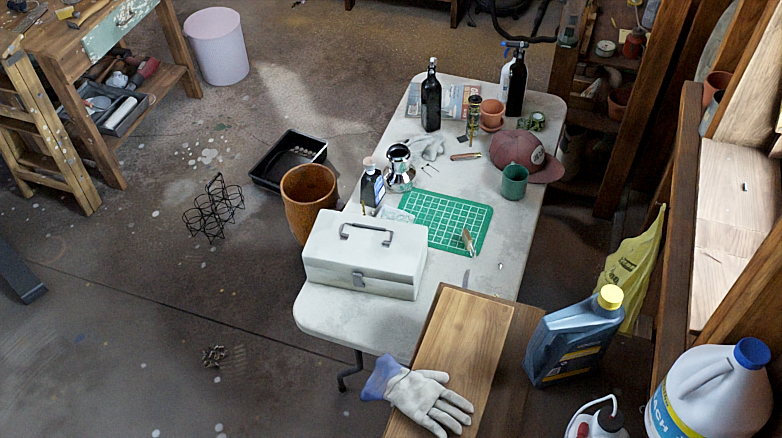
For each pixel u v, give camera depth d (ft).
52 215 10.049
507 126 7.416
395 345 5.627
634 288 5.236
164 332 8.583
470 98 6.916
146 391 8.036
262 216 9.853
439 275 6.093
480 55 12.293
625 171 8.674
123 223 9.879
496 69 11.990
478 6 13.062
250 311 8.742
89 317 8.788
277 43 12.833
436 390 4.580
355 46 12.656
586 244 9.246
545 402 4.691
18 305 8.966
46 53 8.138
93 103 10.309
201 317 8.735
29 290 8.855
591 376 4.808
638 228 8.996
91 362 8.335
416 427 4.483
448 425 4.389
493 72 11.935
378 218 6.007
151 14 13.724
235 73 11.894
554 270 8.973
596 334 4.286
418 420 4.442
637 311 5.408
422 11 13.366
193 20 11.522
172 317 8.732
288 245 9.462
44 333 8.650
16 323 8.774
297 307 5.926
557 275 8.917
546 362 4.495
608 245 9.193
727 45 5.245
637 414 4.604
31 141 10.155
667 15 6.843
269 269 9.191
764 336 3.223
